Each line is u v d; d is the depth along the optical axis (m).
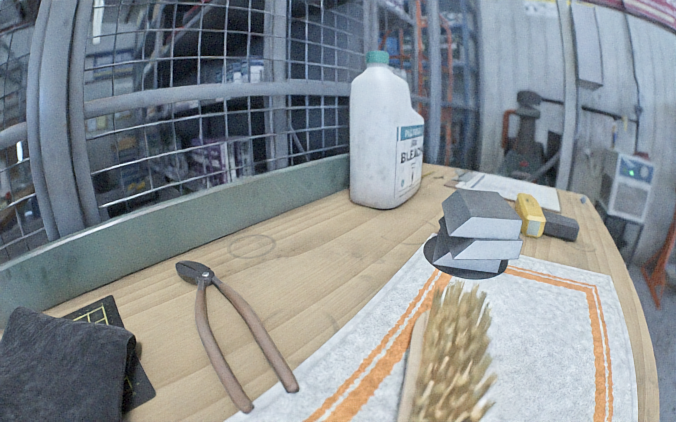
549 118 1.766
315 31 0.855
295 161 1.101
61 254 0.183
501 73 1.932
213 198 0.371
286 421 0.131
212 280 0.274
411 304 0.252
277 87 0.493
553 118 1.740
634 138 1.212
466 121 1.722
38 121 0.155
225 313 0.238
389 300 0.260
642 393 0.060
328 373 0.175
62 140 0.191
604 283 0.220
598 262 0.272
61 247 0.183
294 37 0.924
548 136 1.474
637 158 0.989
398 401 0.148
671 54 0.571
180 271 0.281
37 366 0.062
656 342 0.550
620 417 0.057
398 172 0.481
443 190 0.622
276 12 0.468
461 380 0.106
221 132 1.464
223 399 0.143
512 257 0.266
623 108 1.224
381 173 0.477
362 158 0.489
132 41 3.833
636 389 0.068
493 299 0.244
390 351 0.196
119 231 0.256
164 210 0.309
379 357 0.190
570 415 0.091
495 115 2.093
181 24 1.311
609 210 1.231
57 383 0.065
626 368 0.096
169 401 0.127
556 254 0.315
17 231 0.319
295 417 0.135
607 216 1.243
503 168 1.586
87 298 0.206
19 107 1.111
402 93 0.448
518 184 0.662
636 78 0.983
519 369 0.153
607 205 1.266
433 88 1.106
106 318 0.185
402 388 0.159
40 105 0.146
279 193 0.475
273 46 0.492
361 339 0.211
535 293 0.240
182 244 0.339
